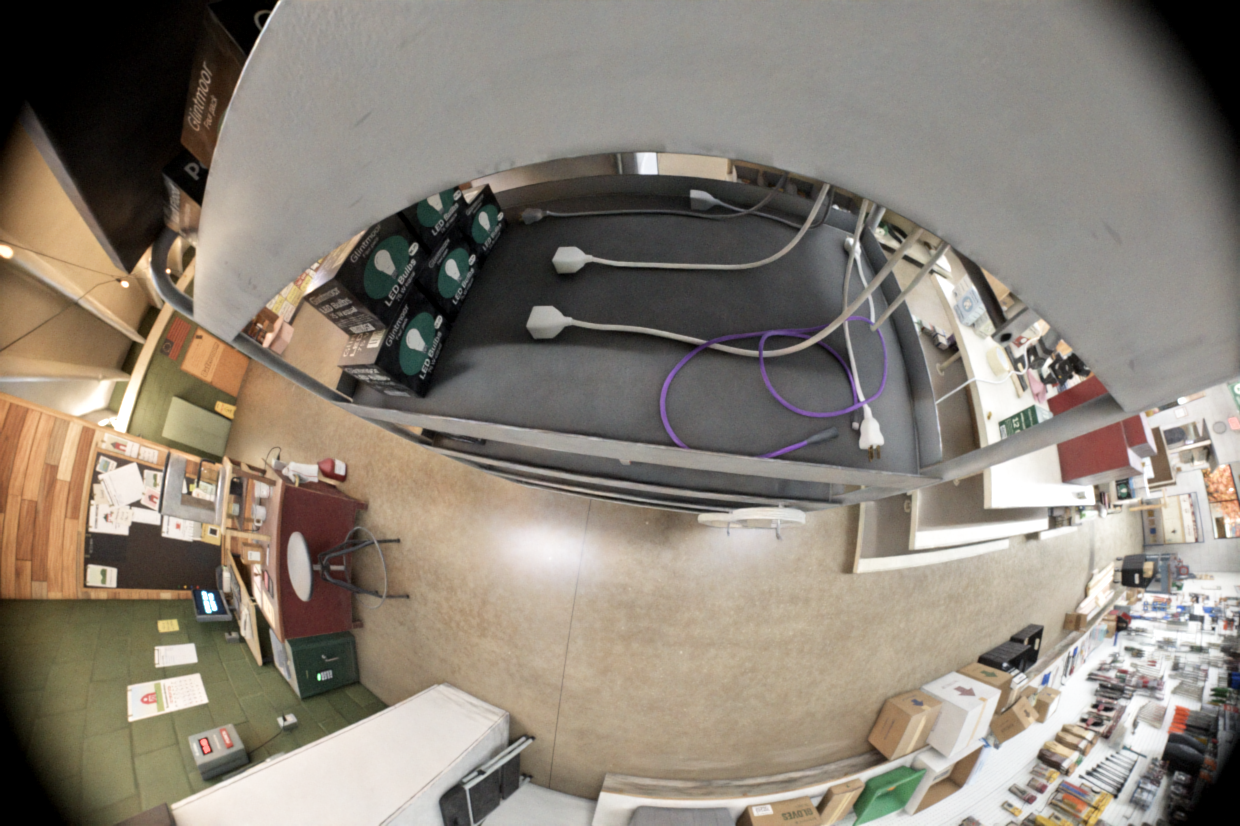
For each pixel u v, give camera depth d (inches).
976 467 6.61
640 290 15.59
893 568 35.75
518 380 14.81
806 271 15.10
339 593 42.76
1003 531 20.36
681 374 13.90
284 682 20.14
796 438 12.44
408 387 13.87
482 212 15.90
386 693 41.37
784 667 38.86
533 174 19.64
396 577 51.51
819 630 40.03
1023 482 12.17
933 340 32.88
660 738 36.84
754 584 45.04
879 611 38.22
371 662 44.46
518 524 52.65
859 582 41.33
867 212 60.29
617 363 14.42
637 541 49.73
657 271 15.91
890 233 58.13
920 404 11.33
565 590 48.41
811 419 12.58
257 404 90.91
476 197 14.67
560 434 11.75
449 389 15.28
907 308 11.82
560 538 51.20
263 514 28.70
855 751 25.55
